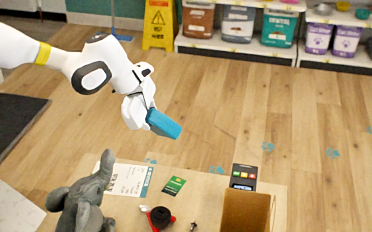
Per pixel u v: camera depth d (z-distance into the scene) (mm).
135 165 1478
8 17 4376
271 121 2964
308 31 3468
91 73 1114
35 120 2923
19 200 1455
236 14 3553
